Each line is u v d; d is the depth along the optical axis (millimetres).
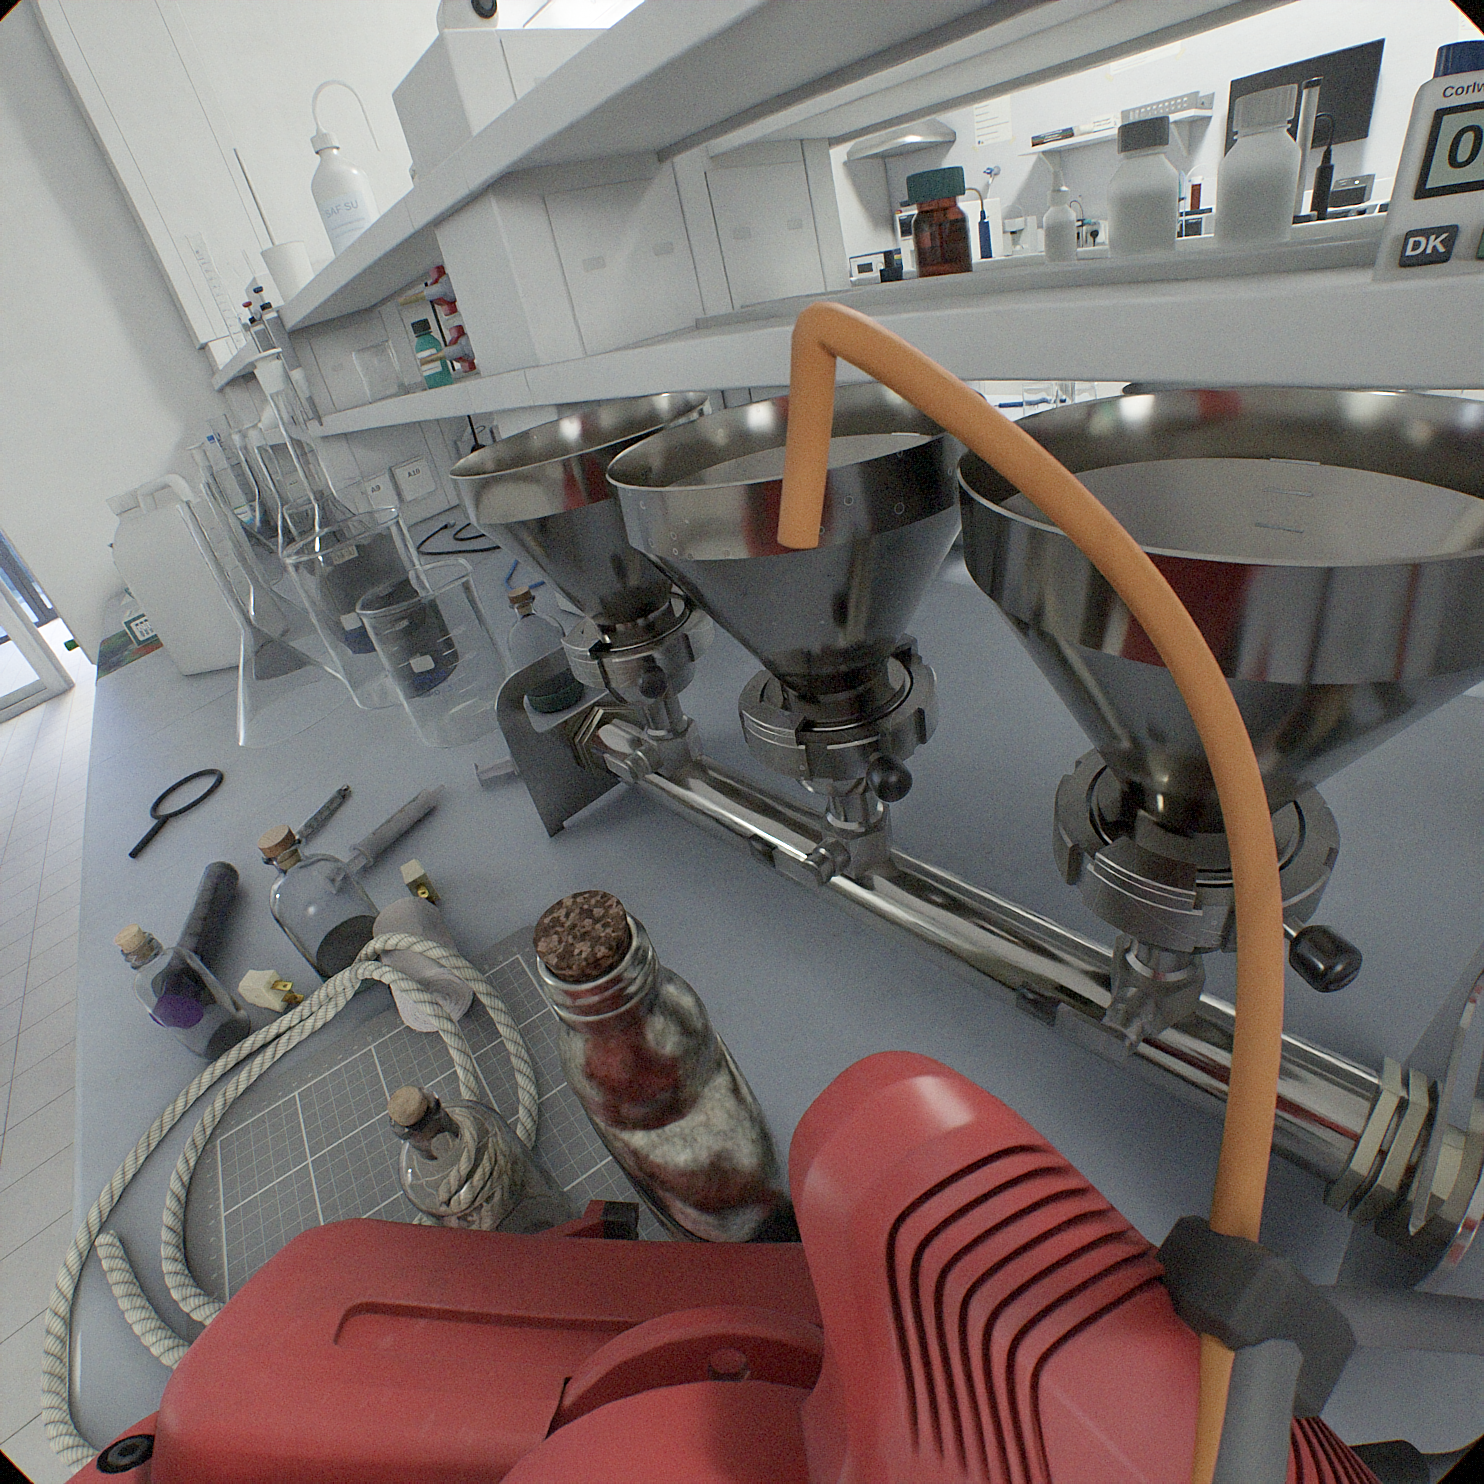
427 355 821
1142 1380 61
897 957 377
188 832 651
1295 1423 62
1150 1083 251
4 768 3598
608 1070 167
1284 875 179
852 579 222
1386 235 230
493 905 478
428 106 560
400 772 652
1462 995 212
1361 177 2204
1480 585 97
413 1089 224
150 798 734
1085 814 217
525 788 585
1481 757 382
